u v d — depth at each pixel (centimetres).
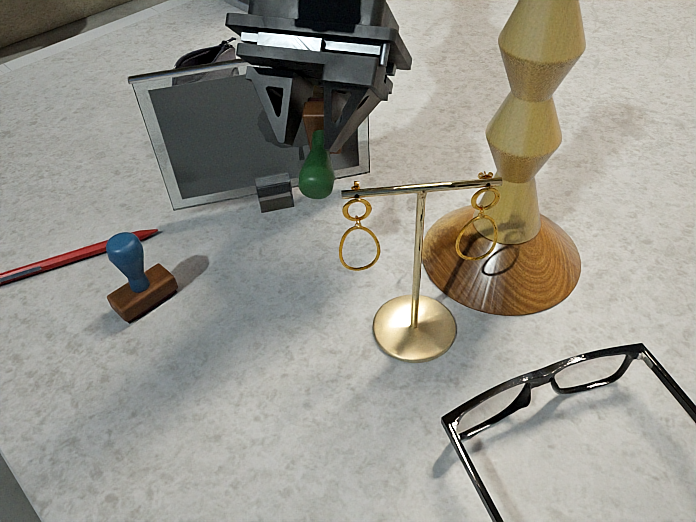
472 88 64.7
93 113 64.5
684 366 40.1
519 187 41.1
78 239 51.1
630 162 55.0
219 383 40.7
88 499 35.6
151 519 34.7
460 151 57.2
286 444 37.5
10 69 72.5
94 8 252.5
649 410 38.0
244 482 36.0
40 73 70.9
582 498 34.5
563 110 61.1
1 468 116.0
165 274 45.3
